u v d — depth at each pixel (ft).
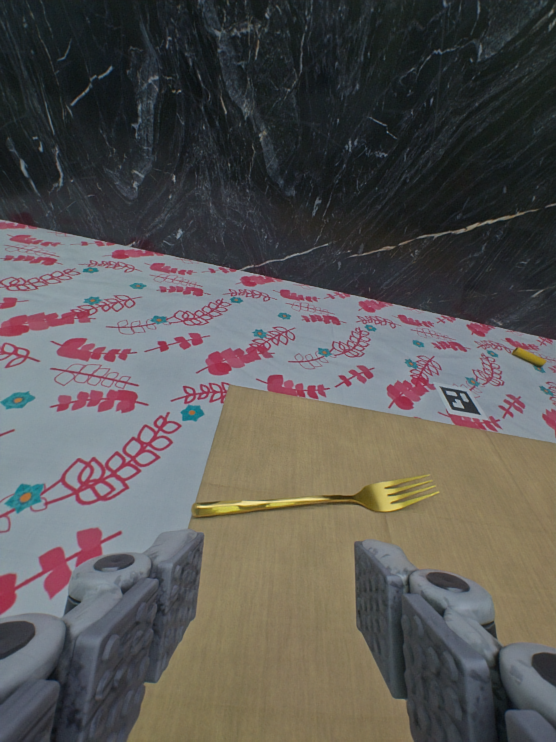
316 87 0.991
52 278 1.110
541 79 0.933
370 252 1.397
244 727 0.379
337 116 1.043
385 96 0.994
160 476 0.620
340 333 1.236
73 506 0.544
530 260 1.365
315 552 0.559
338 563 0.553
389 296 1.564
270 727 0.383
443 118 1.024
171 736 0.361
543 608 0.563
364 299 1.565
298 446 0.739
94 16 0.905
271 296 1.368
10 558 0.468
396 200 1.226
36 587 0.448
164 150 1.156
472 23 0.860
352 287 1.542
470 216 1.249
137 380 0.810
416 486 0.720
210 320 1.111
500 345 1.477
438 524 0.654
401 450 0.798
